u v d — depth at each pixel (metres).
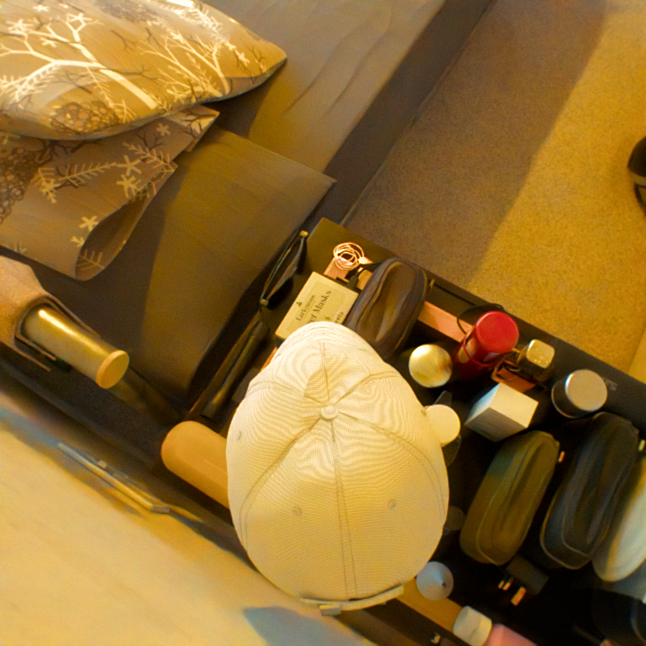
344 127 1.045
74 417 1.232
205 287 0.842
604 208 1.598
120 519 0.484
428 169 1.644
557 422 0.680
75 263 0.726
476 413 0.700
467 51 1.821
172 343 0.808
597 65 1.805
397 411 0.371
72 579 0.268
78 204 0.758
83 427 1.165
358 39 1.132
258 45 1.068
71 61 0.752
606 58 1.817
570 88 1.766
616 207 1.600
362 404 0.372
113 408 1.381
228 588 0.481
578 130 1.703
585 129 1.704
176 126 0.883
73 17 0.825
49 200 0.753
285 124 1.050
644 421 0.709
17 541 0.270
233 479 0.381
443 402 0.661
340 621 0.698
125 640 0.236
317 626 0.562
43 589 0.234
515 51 1.824
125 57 0.816
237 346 0.793
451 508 0.598
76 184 0.780
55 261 0.730
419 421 0.376
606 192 1.618
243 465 0.374
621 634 0.598
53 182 0.773
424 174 1.638
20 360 1.426
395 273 0.764
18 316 0.519
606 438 0.623
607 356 1.432
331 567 0.353
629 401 0.716
